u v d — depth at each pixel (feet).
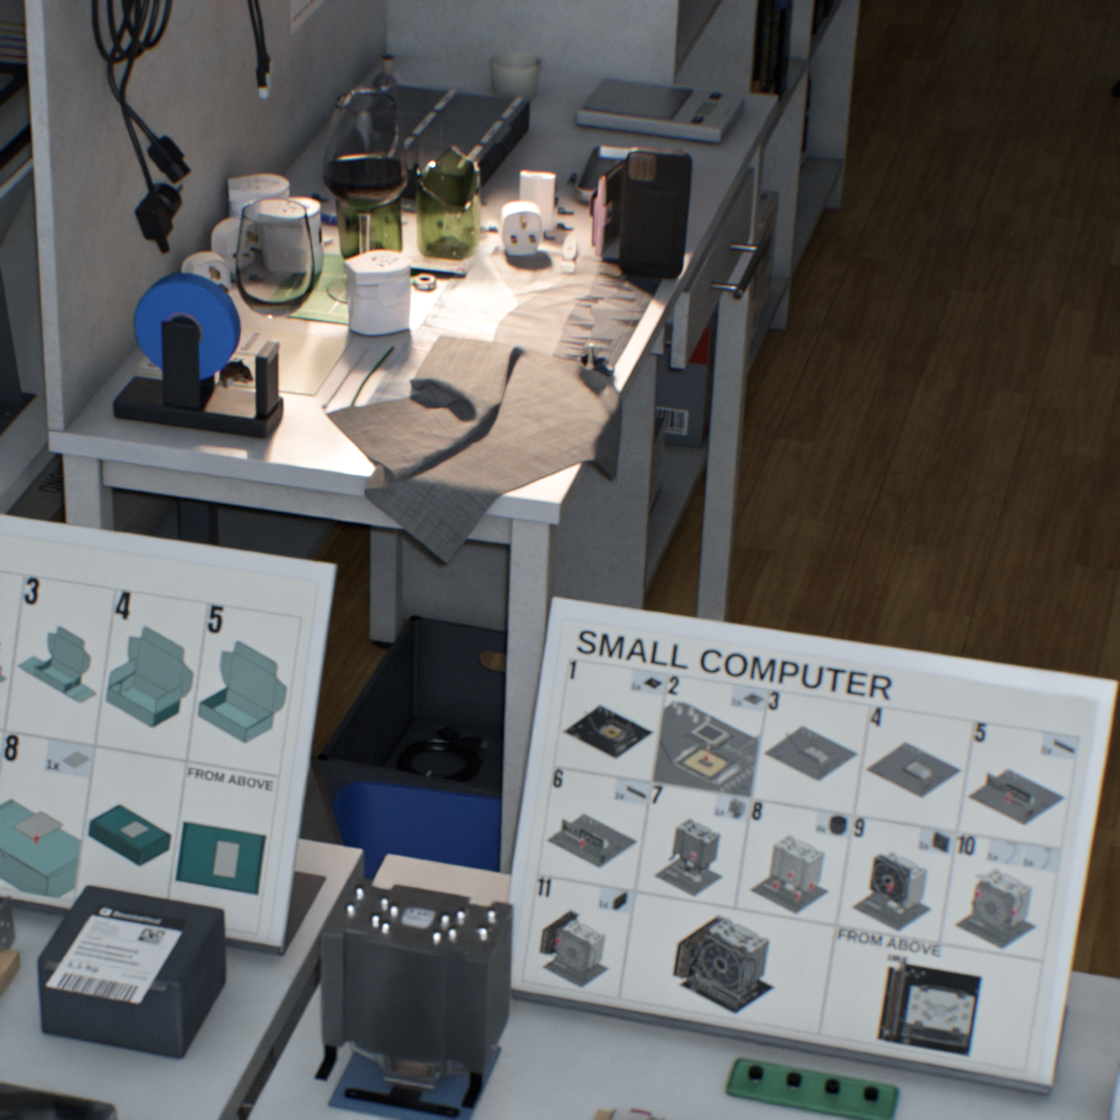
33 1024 8.356
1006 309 18.943
